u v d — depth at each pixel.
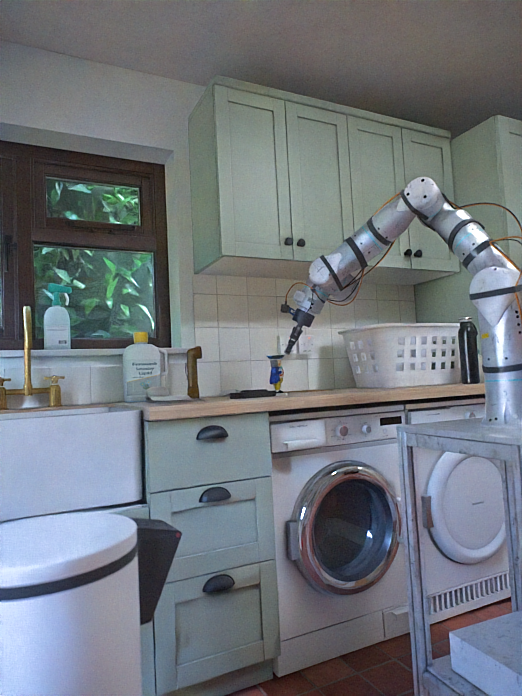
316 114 2.134
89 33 1.904
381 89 2.375
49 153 2.101
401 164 2.325
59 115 1.986
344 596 1.721
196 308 2.163
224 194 1.909
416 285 2.710
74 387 1.917
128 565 0.931
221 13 1.835
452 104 2.540
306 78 2.258
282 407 1.607
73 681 0.815
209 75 2.201
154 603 1.013
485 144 2.302
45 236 2.065
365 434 1.814
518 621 1.409
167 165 2.281
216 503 1.508
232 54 2.068
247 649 1.511
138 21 1.854
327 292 1.737
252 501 1.568
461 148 2.425
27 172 2.056
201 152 2.066
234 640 1.504
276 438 1.633
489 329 1.331
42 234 2.061
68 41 1.942
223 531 1.518
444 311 2.535
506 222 2.211
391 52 2.106
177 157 2.192
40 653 0.796
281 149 2.040
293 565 1.645
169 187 2.257
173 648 1.415
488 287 1.321
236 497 1.538
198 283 2.177
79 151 2.153
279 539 1.631
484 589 2.014
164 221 2.297
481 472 2.004
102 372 1.968
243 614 1.524
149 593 1.010
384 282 2.599
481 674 1.268
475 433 1.186
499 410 1.304
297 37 1.984
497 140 2.247
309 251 2.058
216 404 1.508
